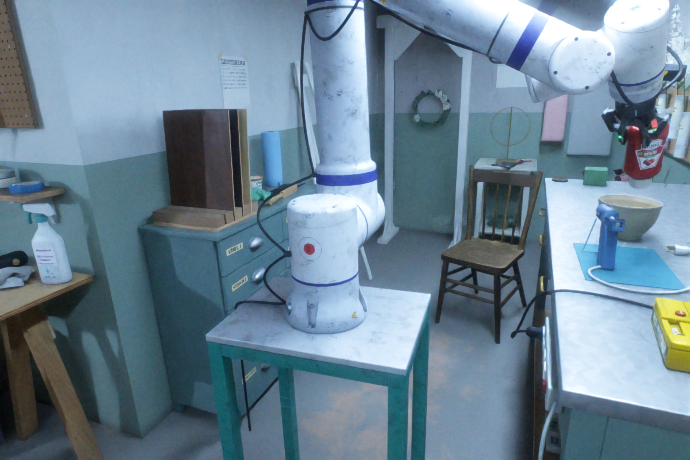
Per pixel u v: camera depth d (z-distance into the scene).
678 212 1.528
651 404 0.622
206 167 1.654
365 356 0.894
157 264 1.692
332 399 1.987
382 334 0.973
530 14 0.742
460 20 0.770
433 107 3.891
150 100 1.662
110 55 1.490
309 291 0.975
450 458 1.655
